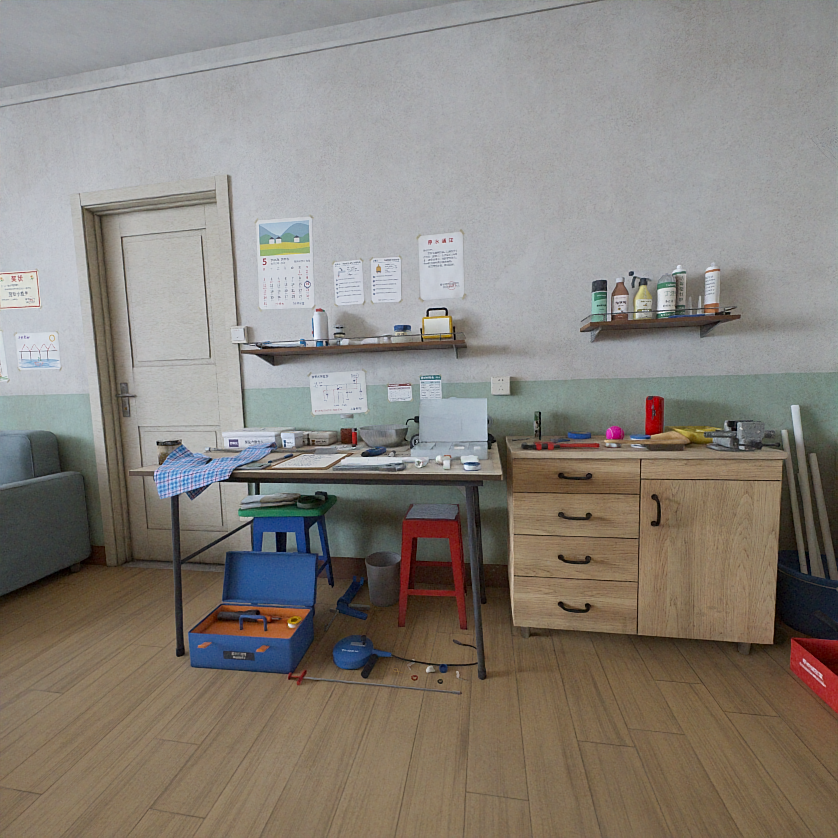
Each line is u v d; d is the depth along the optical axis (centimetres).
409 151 182.6
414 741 111.5
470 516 129.7
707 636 139.0
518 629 161.0
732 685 128.6
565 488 142.3
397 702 125.4
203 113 197.2
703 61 160.6
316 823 91.1
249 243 199.4
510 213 177.9
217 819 92.5
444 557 197.7
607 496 140.2
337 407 199.6
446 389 189.9
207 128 197.5
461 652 148.1
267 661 139.4
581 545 143.2
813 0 152.9
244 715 122.0
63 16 175.2
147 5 171.2
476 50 174.1
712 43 159.5
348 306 194.0
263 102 191.7
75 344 221.6
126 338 224.9
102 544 231.1
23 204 218.9
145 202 208.6
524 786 98.2
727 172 162.8
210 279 213.2
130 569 225.9
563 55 168.7
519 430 186.0
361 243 190.2
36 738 115.8
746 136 160.5
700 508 135.6
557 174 173.3
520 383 184.0
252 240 199.0
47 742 114.5
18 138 215.6
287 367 202.2
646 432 164.9
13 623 175.1
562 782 98.9
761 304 165.1
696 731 112.2
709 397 171.5
